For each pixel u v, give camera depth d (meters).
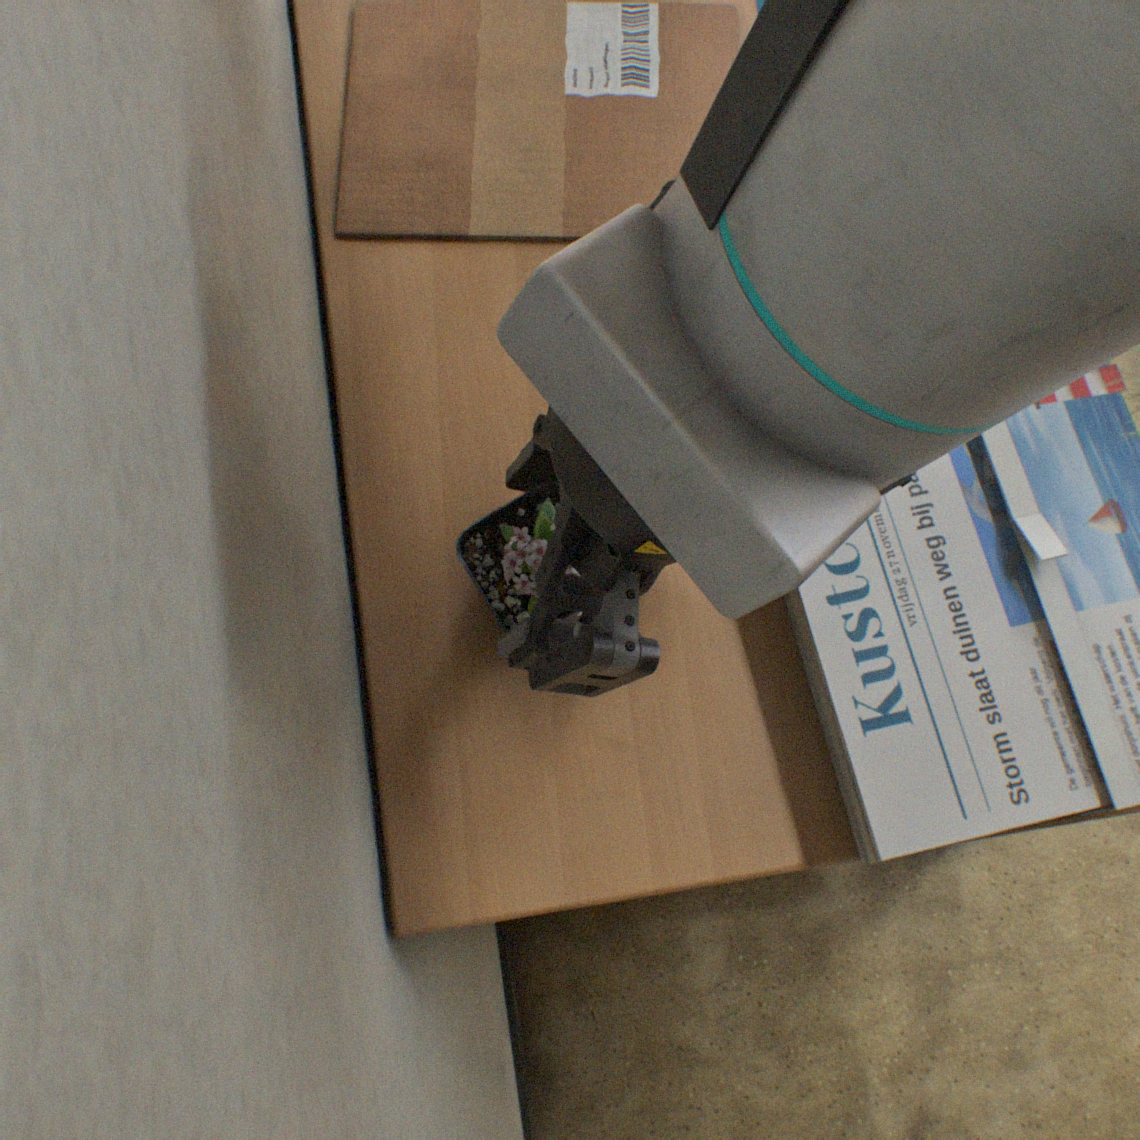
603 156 0.588
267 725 0.335
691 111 0.596
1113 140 0.171
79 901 0.189
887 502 0.504
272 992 0.297
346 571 0.530
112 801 0.210
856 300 0.220
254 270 0.421
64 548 0.206
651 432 0.261
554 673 0.393
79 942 0.187
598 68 0.604
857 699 0.479
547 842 0.491
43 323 0.212
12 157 0.210
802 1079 1.163
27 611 0.187
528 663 0.445
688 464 0.258
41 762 0.183
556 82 0.602
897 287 0.212
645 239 0.266
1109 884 1.220
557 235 0.574
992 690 0.480
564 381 0.272
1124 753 0.467
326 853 0.390
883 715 0.477
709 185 0.242
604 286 0.257
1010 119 0.178
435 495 0.538
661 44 0.609
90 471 0.224
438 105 0.597
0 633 0.176
